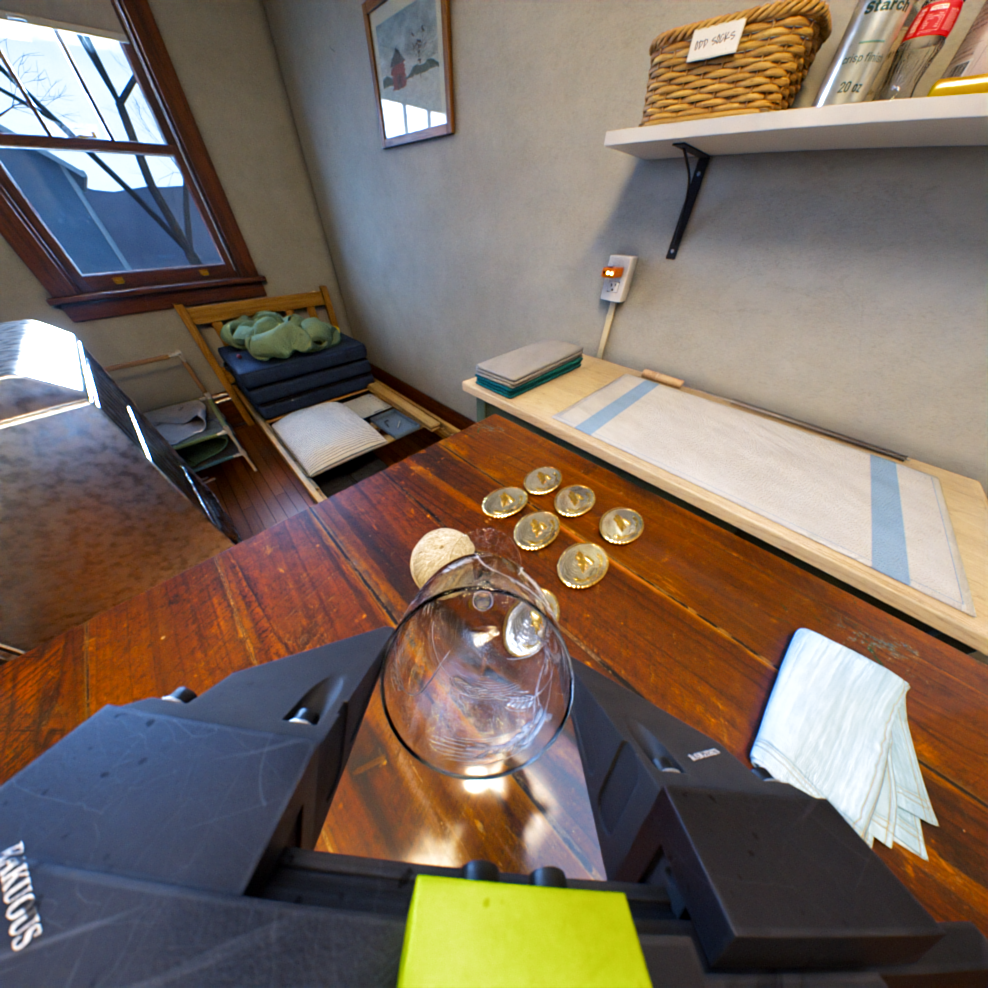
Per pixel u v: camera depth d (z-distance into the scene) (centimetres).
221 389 205.9
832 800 22.7
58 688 28.8
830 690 27.9
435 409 204.5
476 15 82.1
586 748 9.3
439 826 23.0
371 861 5.2
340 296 229.3
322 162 166.2
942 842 21.9
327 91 137.1
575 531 45.8
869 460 60.9
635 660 32.4
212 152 152.2
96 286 149.2
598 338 103.4
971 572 41.2
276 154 168.6
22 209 124.3
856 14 37.9
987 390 53.3
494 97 89.5
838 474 57.2
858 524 47.4
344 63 122.4
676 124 52.5
